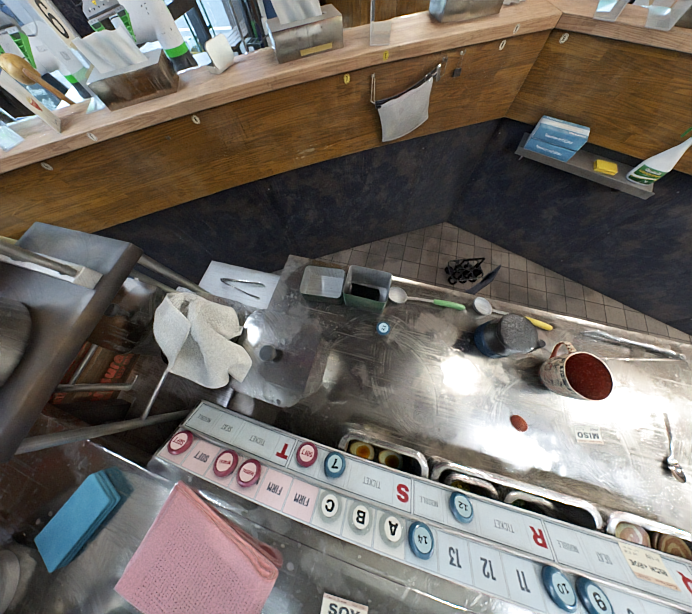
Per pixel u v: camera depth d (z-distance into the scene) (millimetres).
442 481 371
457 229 1667
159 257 1155
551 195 1118
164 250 1122
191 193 866
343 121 790
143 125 616
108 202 789
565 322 484
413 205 1406
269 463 305
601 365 374
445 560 242
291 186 1016
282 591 234
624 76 679
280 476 297
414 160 1077
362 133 853
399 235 1682
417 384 462
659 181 839
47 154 600
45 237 297
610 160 872
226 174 842
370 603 225
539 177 1084
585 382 402
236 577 231
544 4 674
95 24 698
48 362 225
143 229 970
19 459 304
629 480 370
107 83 557
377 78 693
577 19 640
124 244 278
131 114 592
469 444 414
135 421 345
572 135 803
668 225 928
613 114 758
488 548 253
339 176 1043
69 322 241
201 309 314
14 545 264
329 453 322
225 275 812
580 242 1220
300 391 310
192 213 979
